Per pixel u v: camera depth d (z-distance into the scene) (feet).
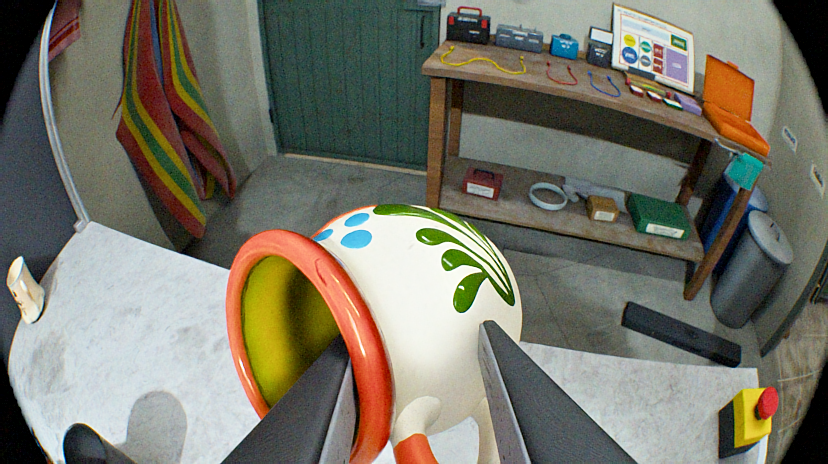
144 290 1.418
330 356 0.322
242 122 6.567
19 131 0.954
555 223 5.136
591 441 0.196
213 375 1.166
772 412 0.686
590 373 1.208
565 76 3.864
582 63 4.421
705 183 5.505
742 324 4.386
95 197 3.579
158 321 1.307
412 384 0.365
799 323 4.207
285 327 0.511
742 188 3.606
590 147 5.888
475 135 6.356
